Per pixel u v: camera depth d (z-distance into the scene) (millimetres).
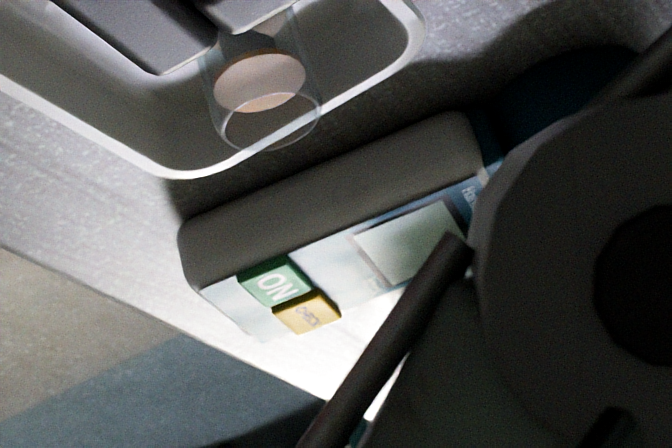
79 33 354
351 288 480
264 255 444
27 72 340
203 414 3037
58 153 406
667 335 54
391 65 375
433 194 434
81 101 359
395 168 437
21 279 2256
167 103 393
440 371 58
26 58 342
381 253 461
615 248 54
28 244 448
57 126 393
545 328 54
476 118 441
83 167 416
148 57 162
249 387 2970
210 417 3066
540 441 55
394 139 442
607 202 54
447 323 60
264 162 444
